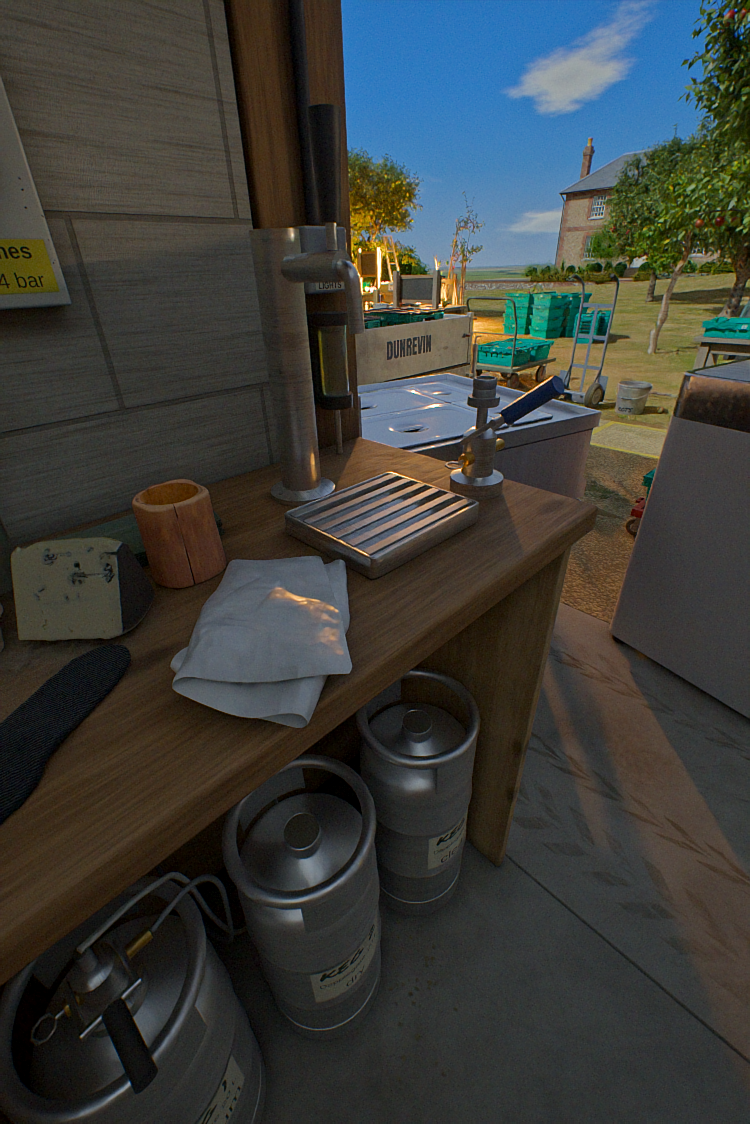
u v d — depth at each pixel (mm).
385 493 729
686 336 9190
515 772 1002
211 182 646
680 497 1504
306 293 761
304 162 704
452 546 593
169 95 582
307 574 512
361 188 11427
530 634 828
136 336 649
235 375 766
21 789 323
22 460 609
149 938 608
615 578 2272
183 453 752
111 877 293
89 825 304
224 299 712
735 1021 943
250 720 372
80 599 434
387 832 965
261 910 722
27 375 582
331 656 393
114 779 331
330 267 513
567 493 1598
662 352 7688
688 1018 948
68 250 567
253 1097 803
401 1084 883
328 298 830
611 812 1307
